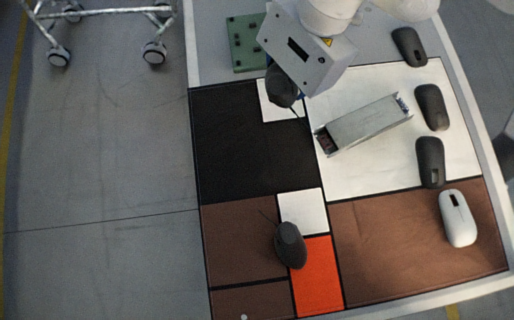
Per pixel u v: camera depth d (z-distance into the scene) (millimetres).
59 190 1708
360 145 795
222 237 738
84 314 1508
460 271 696
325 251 722
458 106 821
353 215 744
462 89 841
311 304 688
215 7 939
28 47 2018
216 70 872
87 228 1642
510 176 1120
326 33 520
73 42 2010
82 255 1599
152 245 1610
